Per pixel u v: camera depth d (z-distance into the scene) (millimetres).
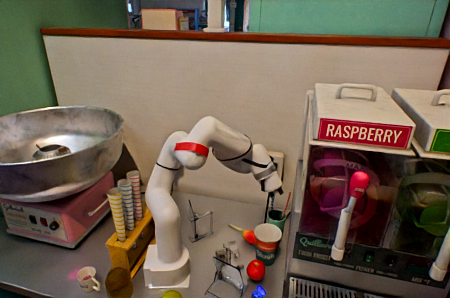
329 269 876
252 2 1182
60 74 1411
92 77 1370
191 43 1181
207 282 976
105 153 1019
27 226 1103
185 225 1230
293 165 1274
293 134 1218
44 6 1370
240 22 7941
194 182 1454
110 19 1837
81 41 1310
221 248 1114
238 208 1337
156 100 1327
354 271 855
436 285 800
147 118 1378
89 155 958
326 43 1044
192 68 1222
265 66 1139
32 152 1273
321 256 864
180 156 846
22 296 1006
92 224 1176
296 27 1175
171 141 909
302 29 1172
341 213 665
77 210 1082
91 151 959
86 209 1130
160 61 1247
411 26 1072
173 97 1299
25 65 1312
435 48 970
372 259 819
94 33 1269
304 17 1153
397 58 1010
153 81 1294
